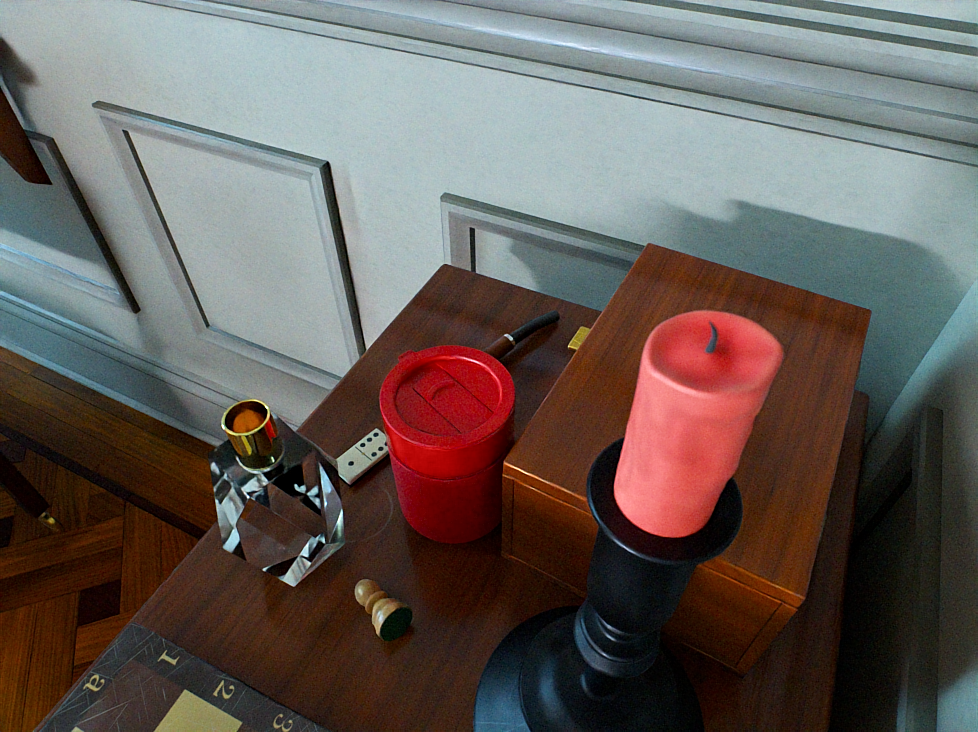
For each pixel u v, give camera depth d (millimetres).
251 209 940
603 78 577
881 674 468
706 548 191
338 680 397
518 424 535
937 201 531
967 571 395
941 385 552
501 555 453
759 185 588
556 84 611
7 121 1014
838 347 436
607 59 558
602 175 653
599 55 558
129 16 797
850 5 470
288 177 860
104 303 1370
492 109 659
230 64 776
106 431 1567
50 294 1468
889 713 432
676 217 646
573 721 316
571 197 686
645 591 216
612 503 201
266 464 372
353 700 389
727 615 360
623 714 317
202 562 451
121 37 828
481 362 417
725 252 648
